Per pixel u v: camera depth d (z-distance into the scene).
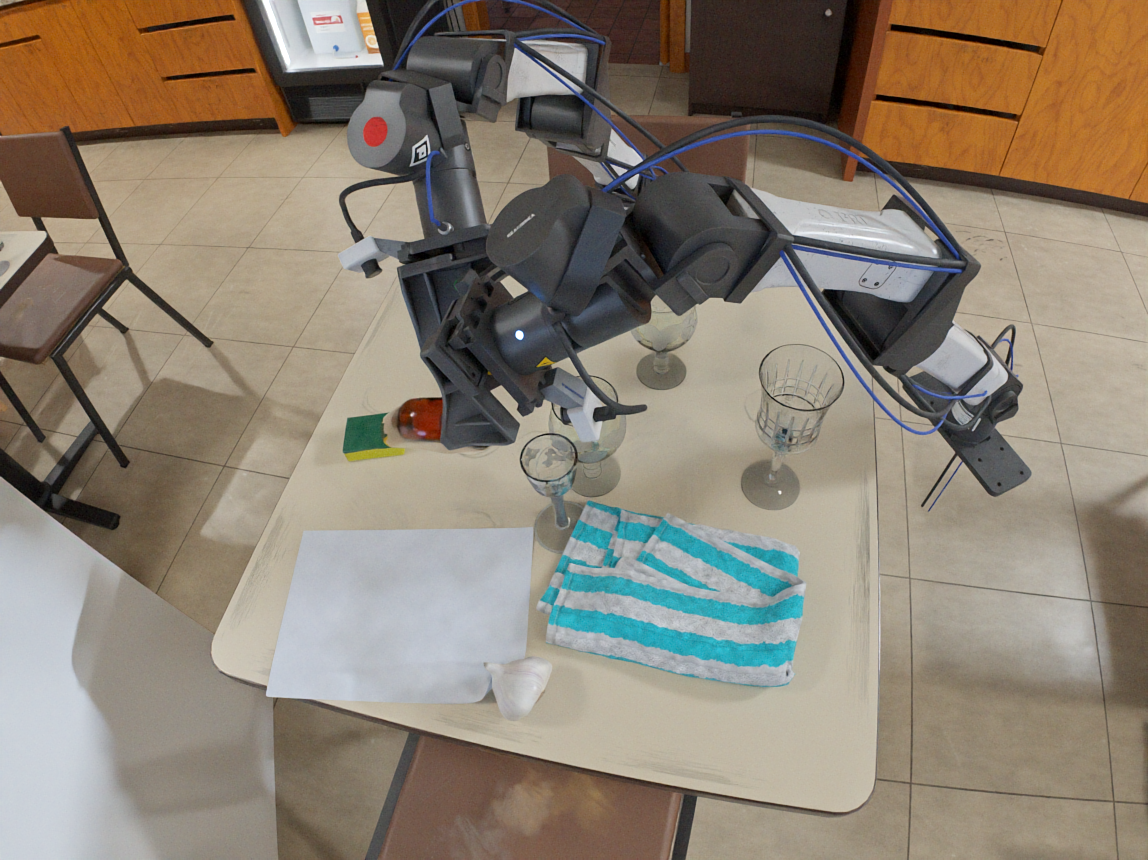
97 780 0.812
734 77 2.512
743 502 0.815
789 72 2.441
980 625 1.411
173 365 2.101
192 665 1.153
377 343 1.023
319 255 2.366
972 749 1.259
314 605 0.776
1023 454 1.659
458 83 0.540
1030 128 2.038
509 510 0.834
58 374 2.137
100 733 0.851
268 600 0.783
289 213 2.548
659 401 0.915
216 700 1.201
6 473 1.612
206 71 2.701
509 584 0.775
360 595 0.779
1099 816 1.140
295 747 1.374
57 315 1.618
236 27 2.500
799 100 2.524
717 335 0.978
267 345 2.113
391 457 0.895
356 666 0.728
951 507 1.591
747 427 0.879
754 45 2.388
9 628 0.733
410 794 0.905
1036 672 1.333
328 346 2.084
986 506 1.583
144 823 0.880
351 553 0.813
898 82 2.053
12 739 0.684
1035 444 1.674
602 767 0.650
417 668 0.723
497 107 0.572
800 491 0.817
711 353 0.959
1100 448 1.646
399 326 1.041
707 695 0.684
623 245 0.413
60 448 1.933
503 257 0.405
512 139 2.718
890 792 1.232
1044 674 1.328
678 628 0.693
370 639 0.746
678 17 2.759
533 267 0.400
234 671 0.732
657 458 0.862
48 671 0.783
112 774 0.848
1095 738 1.232
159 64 2.699
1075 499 1.567
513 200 0.422
